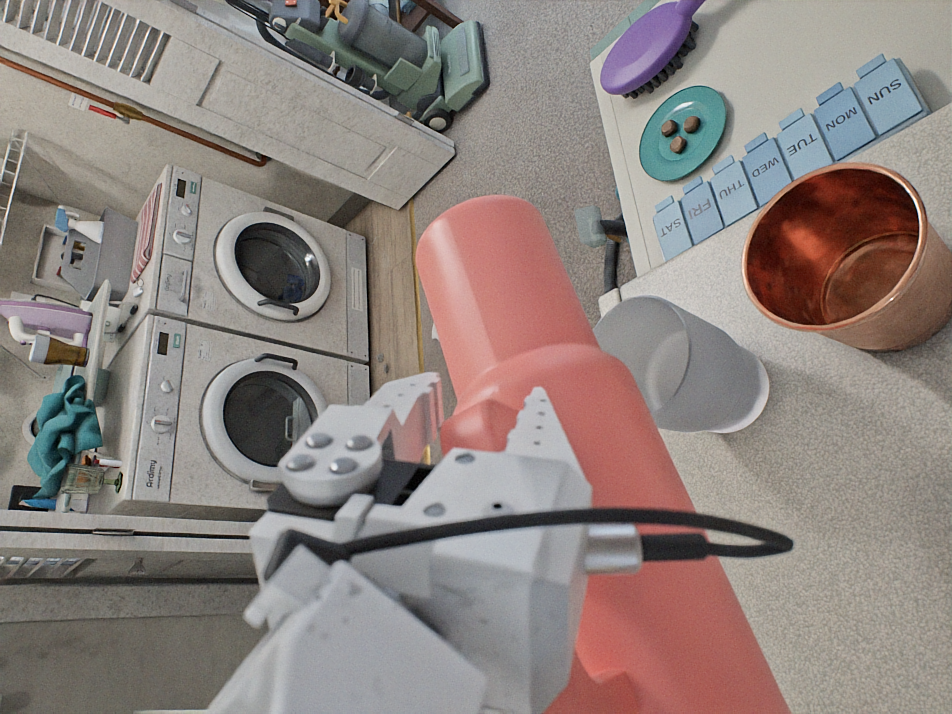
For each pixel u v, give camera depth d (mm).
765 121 538
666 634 190
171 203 2266
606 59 655
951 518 307
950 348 321
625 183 644
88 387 1965
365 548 110
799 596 352
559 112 2019
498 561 114
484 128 2322
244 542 1386
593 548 138
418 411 198
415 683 91
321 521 135
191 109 2098
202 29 1853
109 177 2643
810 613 346
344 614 92
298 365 2369
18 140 2425
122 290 2386
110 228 2422
